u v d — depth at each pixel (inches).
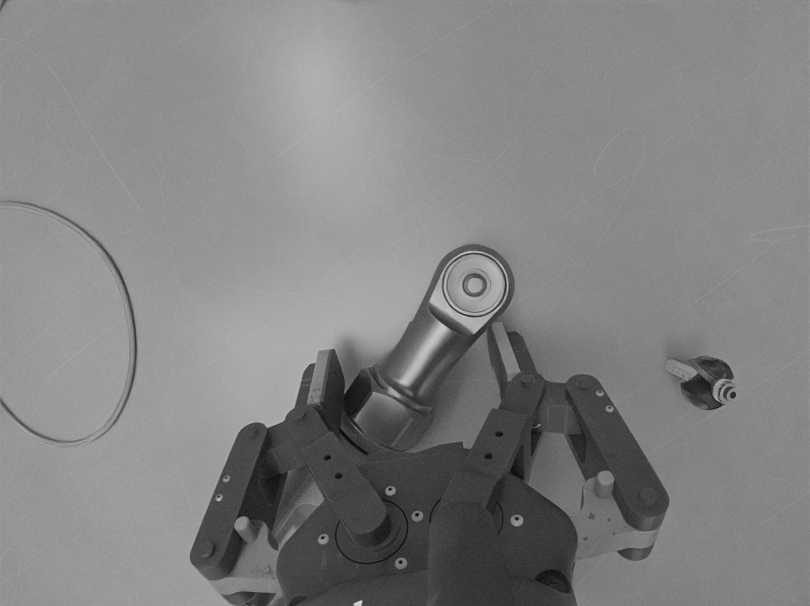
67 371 9.57
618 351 8.27
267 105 8.44
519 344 7.22
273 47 8.30
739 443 8.18
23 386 9.79
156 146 8.76
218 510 5.24
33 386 9.75
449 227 8.35
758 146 7.51
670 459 8.37
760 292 7.83
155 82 8.62
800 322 7.78
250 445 6.14
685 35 7.43
